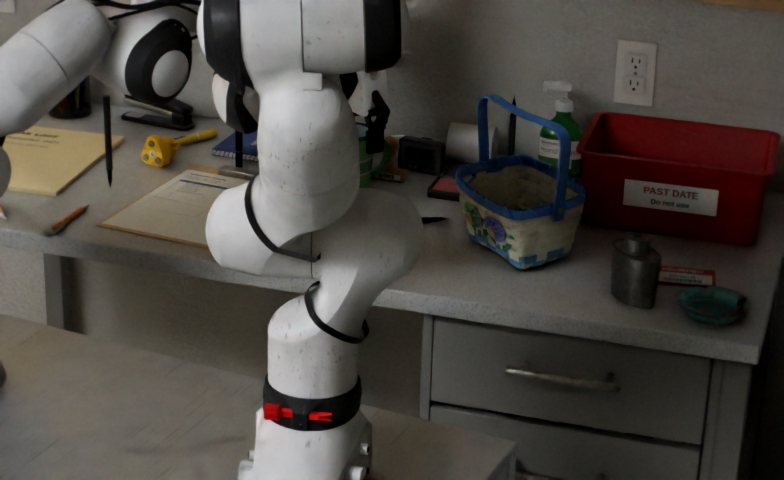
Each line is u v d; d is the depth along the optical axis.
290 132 1.742
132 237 2.645
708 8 2.848
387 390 3.303
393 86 3.073
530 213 2.502
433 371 2.554
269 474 2.018
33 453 2.173
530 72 2.985
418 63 3.043
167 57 2.335
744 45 2.852
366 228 1.963
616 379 2.467
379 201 1.981
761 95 2.874
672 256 2.637
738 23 2.841
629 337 2.404
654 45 2.895
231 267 2.000
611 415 2.491
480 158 2.649
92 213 2.733
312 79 1.751
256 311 3.328
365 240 1.963
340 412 2.049
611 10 2.901
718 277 2.566
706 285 2.529
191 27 2.438
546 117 3.006
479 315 2.464
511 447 2.230
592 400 2.491
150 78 2.330
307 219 1.869
